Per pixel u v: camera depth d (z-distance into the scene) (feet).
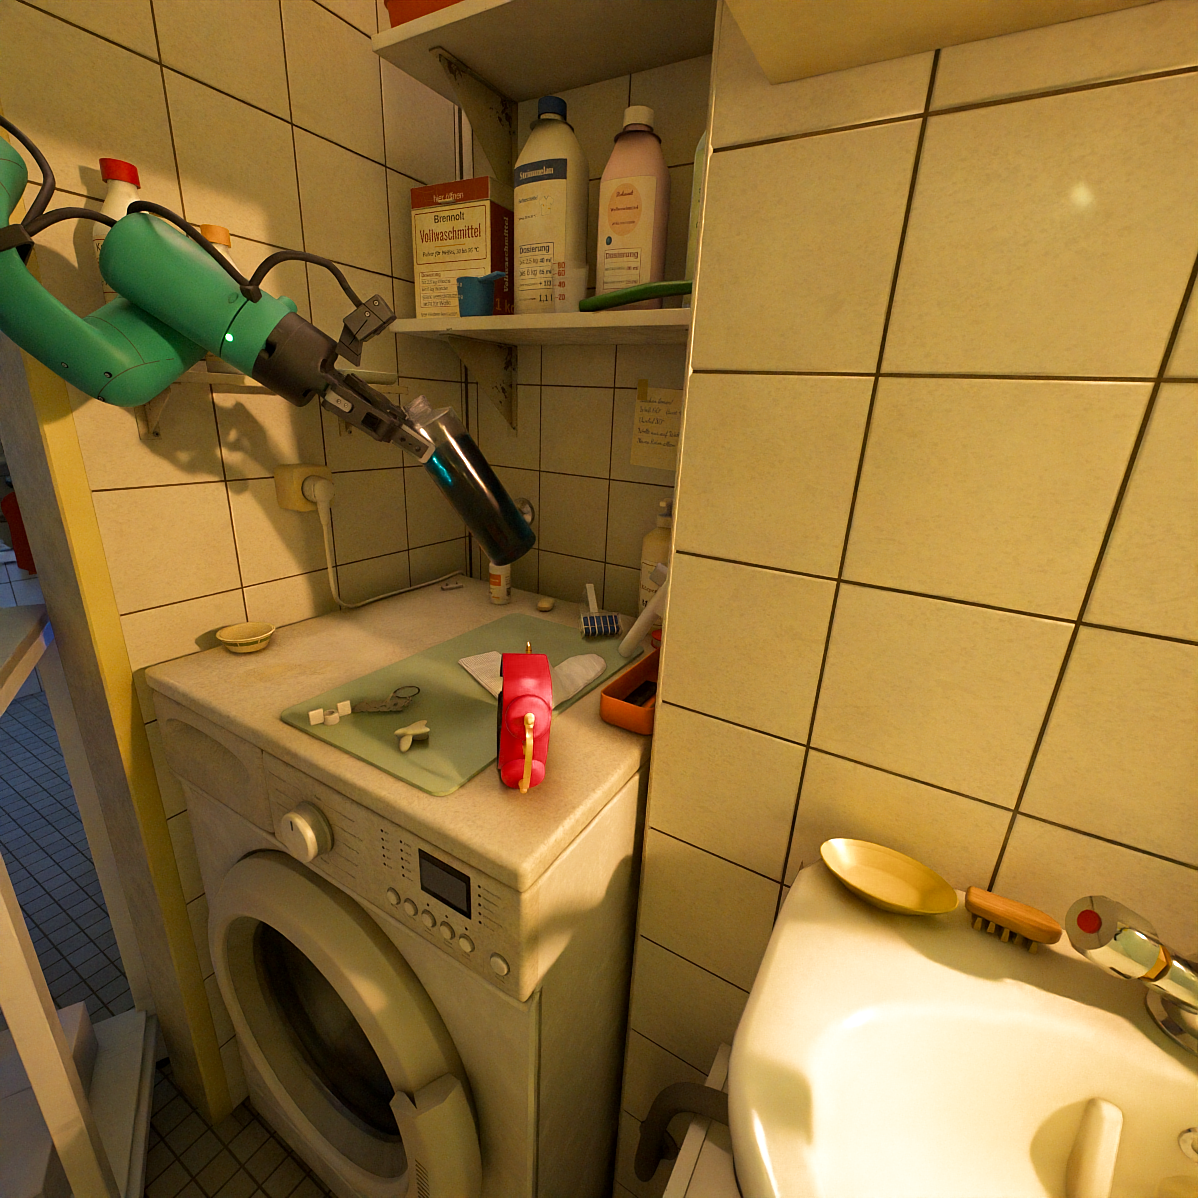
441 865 1.600
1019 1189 1.192
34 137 1.847
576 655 2.627
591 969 1.963
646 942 2.162
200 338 1.678
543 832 1.552
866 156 1.237
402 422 2.058
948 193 1.183
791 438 1.456
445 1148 1.766
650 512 3.232
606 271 2.490
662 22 2.338
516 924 1.498
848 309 1.324
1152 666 1.206
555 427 3.409
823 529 1.472
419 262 2.984
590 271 3.058
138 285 1.577
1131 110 1.028
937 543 1.350
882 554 1.416
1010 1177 1.200
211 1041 3.036
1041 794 1.370
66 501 2.092
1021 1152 1.215
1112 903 1.166
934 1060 1.207
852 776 1.595
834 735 1.592
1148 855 1.296
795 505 1.492
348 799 1.782
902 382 1.306
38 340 1.563
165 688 2.258
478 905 1.563
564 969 1.762
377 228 2.928
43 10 1.812
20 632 2.283
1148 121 1.021
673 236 2.800
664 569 2.285
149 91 2.065
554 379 3.332
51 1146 2.413
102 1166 2.205
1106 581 1.210
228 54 2.245
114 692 2.341
